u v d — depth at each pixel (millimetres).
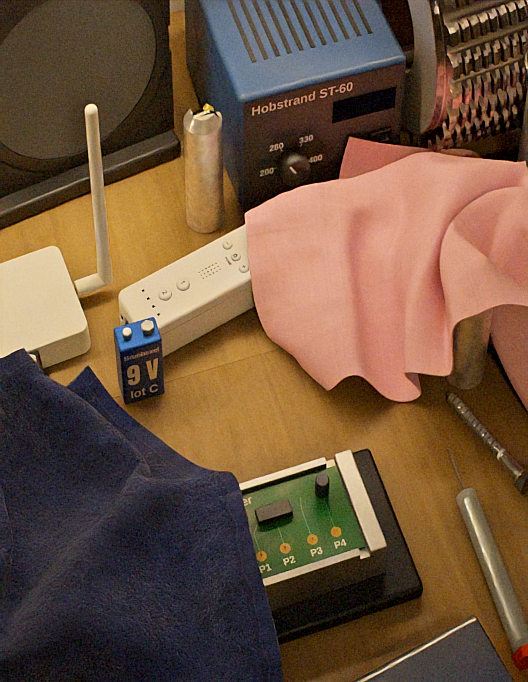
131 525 867
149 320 943
